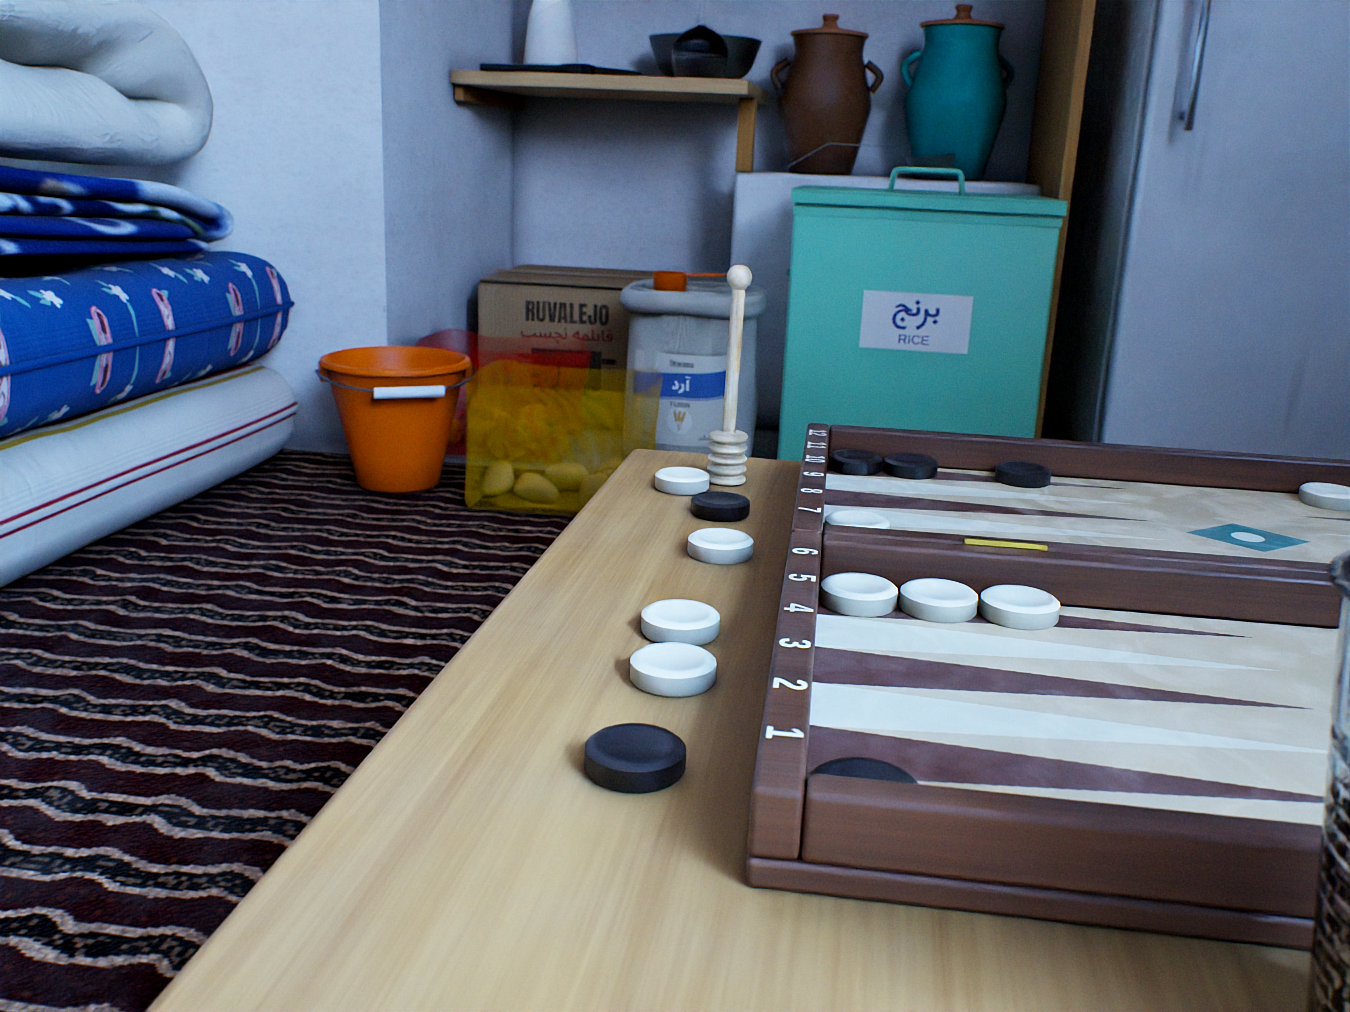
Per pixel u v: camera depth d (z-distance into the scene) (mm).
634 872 281
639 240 2345
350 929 256
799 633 359
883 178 2012
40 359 1198
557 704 365
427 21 1847
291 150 1741
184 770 910
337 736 973
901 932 264
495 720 353
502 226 2303
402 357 1741
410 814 301
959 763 322
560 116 2307
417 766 325
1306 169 1586
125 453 1377
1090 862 263
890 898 272
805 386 1735
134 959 700
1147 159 1613
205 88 1576
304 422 1851
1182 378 1680
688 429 1781
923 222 1650
